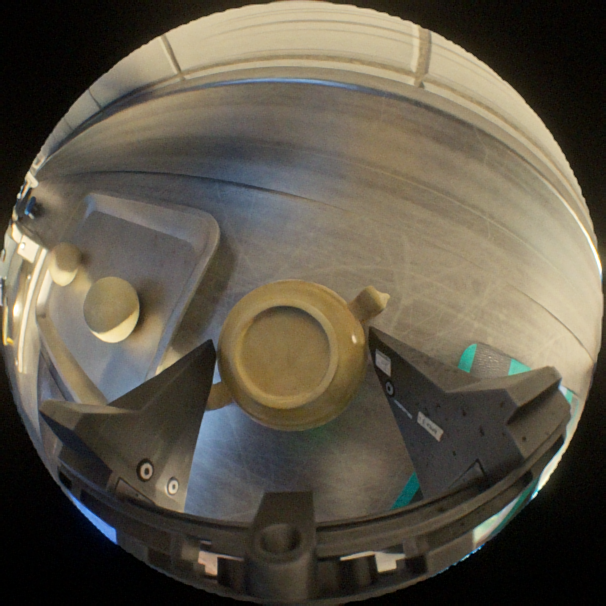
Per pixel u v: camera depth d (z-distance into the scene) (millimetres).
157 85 97
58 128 109
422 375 65
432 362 69
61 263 138
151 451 53
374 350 101
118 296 118
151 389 65
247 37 59
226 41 62
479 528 71
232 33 55
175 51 63
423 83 62
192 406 82
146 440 53
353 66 69
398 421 81
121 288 122
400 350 81
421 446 64
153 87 99
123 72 67
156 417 60
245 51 71
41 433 123
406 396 75
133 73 75
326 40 56
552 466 61
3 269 231
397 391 81
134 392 62
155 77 88
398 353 79
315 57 69
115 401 56
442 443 53
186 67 82
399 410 80
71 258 148
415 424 69
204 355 96
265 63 79
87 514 85
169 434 64
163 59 69
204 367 94
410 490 97
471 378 56
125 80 81
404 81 66
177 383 74
